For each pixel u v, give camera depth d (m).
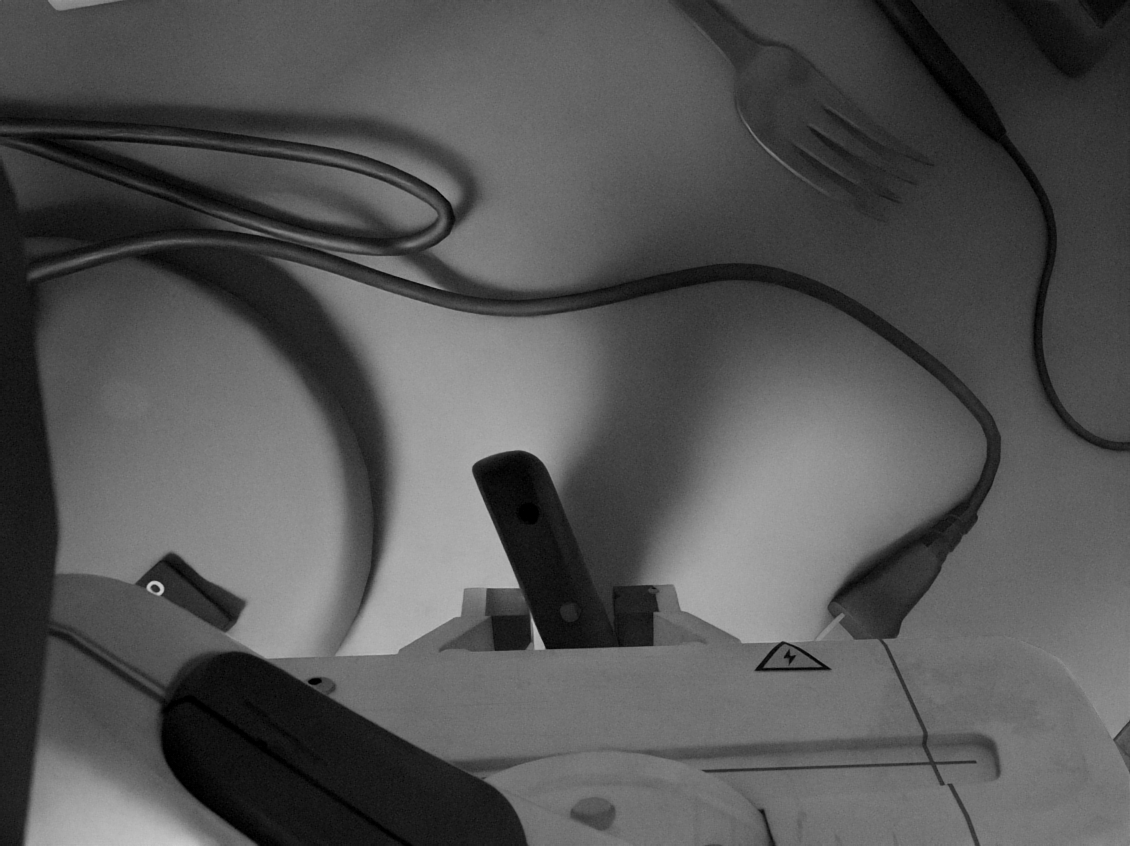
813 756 0.182
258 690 0.081
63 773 0.066
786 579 0.364
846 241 0.365
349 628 0.330
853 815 0.164
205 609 0.293
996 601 0.384
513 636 0.230
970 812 0.168
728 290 0.355
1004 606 0.385
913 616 0.376
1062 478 0.388
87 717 0.067
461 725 0.174
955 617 0.380
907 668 0.206
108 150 0.309
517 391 0.340
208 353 0.296
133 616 0.077
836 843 0.159
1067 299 0.386
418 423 0.333
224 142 0.304
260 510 0.300
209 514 0.295
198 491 0.294
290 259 0.300
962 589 0.380
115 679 0.071
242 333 0.299
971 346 0.378
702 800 0.150
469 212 0.334
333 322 0.326
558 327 0.342
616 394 0.348
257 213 0.316
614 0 0.343
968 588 0.381
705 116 0.351
